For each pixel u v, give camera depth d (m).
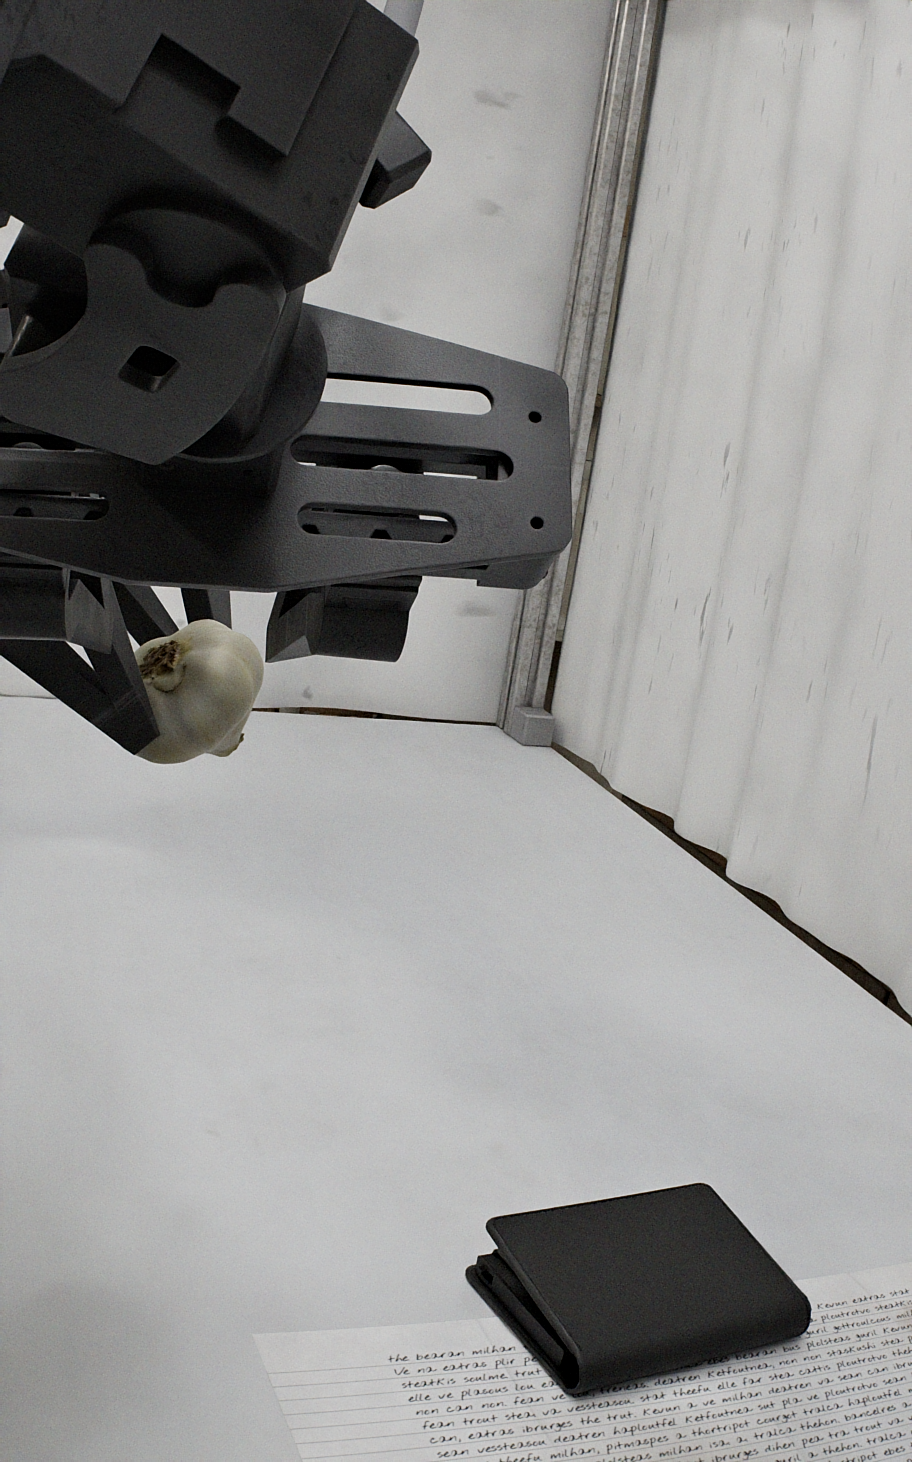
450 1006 0.787
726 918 0.976
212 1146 0.615
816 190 0.999
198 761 1.129
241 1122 0.638
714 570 1.132
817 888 0.967
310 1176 0.605
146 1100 0.642
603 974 0.858
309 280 0.202
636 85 1.203
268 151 0.190
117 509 0.299
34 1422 0.430
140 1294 0.507
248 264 0.197
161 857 0.927
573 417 1.282
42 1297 0.494
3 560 0.318
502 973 0.839
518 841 1.065
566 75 1.223
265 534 0.303
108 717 0.427
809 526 0.988
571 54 1.218
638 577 1.221
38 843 0.915
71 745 1.117
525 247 1.258
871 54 0.921
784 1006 0.848
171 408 0.236
